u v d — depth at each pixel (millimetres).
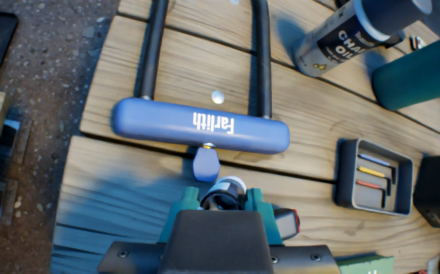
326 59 269
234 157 264
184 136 217
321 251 101
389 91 333
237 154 266
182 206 156
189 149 249
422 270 350
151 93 221
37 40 890
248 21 296
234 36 286
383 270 281
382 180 335
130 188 225
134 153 231
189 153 251
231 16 289
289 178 284
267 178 274
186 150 248
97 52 974
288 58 308
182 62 259
